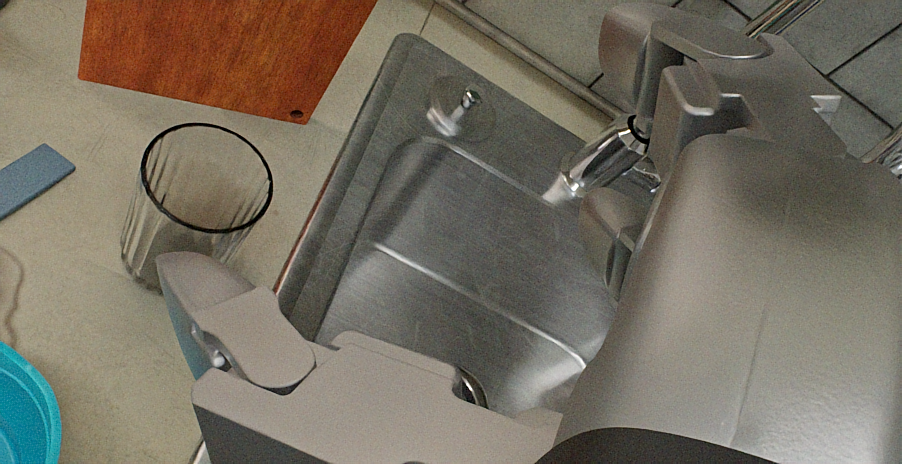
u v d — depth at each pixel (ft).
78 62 1.513
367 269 2.275
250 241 1.530
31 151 1.376
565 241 2.147
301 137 1.717
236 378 0.356
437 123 1.957
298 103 1.656
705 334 0.264
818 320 0.259
